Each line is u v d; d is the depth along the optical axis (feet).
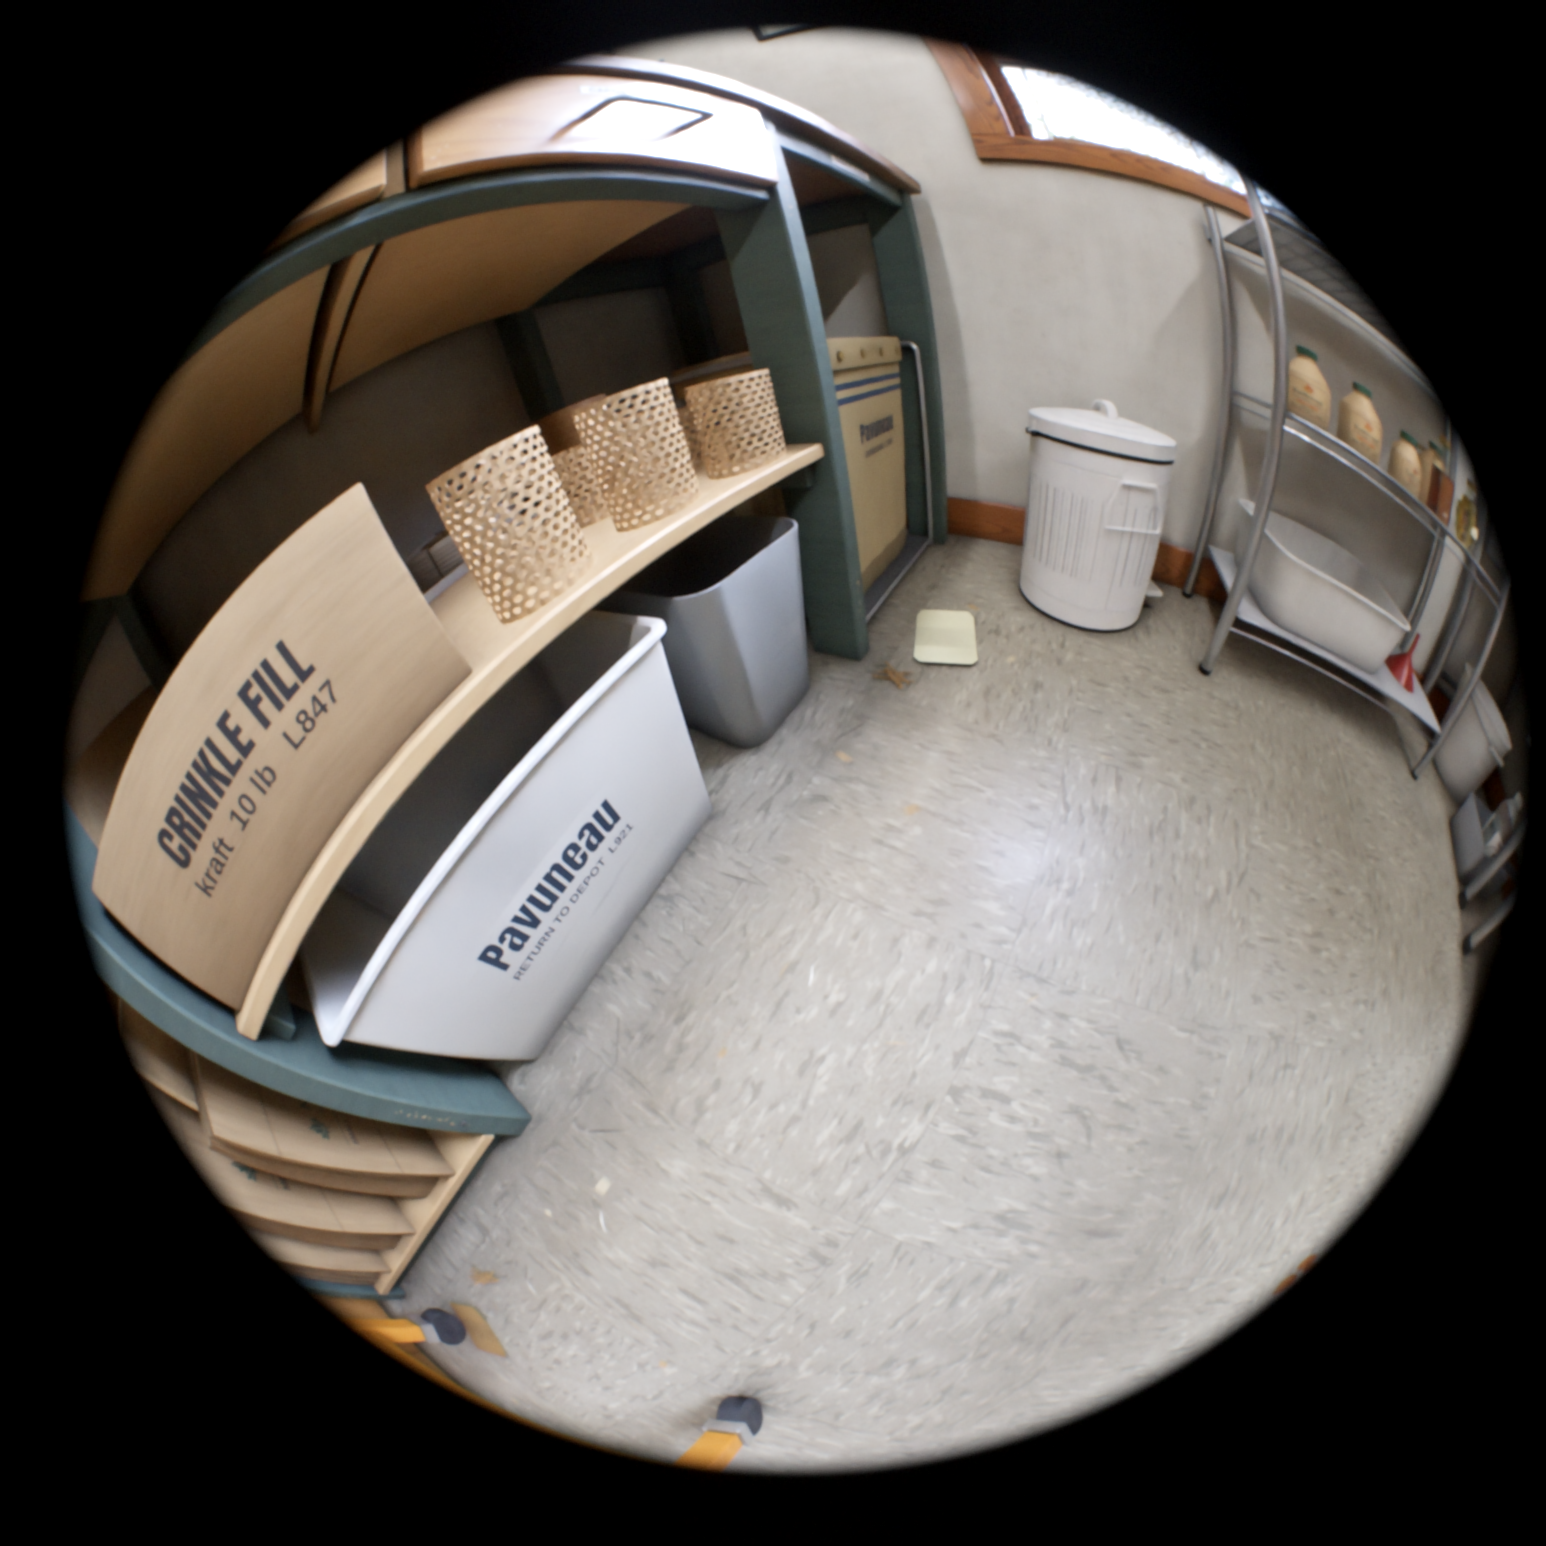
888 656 2.409
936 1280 0.615
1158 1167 0.656
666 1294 0.637
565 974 1.339
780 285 1.040
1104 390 1.825
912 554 2.934
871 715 2.145
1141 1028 1.015
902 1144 0.986
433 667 0.726
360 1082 0.558
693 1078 1.222
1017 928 1.374
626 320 2.290
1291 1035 0.707
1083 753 1.773
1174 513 2.140
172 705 0.203
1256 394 1.086
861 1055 1.207
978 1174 0.862
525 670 1.902
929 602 2.695
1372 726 1.282
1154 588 2.259
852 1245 0.765
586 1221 0.837
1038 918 1.377
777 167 0.590
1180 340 1.199
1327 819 1.150
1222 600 2.263
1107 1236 0.545
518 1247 0.698
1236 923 1.101
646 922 1.640
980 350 2.069
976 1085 1.065
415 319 0.714
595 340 2.205
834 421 1.501
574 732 1.111
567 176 0.280
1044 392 2.082
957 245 1.461
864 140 0.840
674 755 1.548
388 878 1.429
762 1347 0.464
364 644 0.576
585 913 1.362
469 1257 0.588
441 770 1.624
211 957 0.256
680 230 1.500
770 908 1.606
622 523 1.251
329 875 0.551
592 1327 0.461
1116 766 1.692
